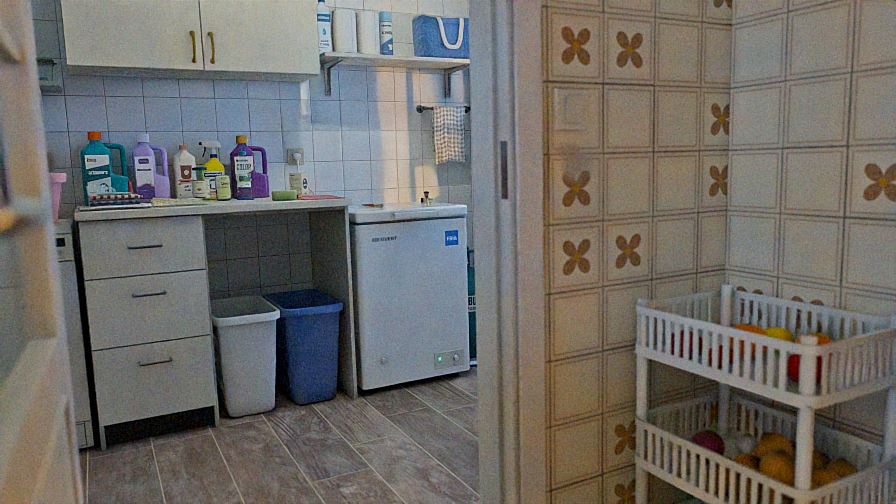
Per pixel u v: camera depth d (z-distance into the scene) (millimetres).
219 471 2311
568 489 1526
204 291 2604
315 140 3342
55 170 2830
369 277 2945
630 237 1535
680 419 1598
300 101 3287
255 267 3268
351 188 3457
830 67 1411
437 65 3467
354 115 3424
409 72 3543
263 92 3199
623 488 1609
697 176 1616
